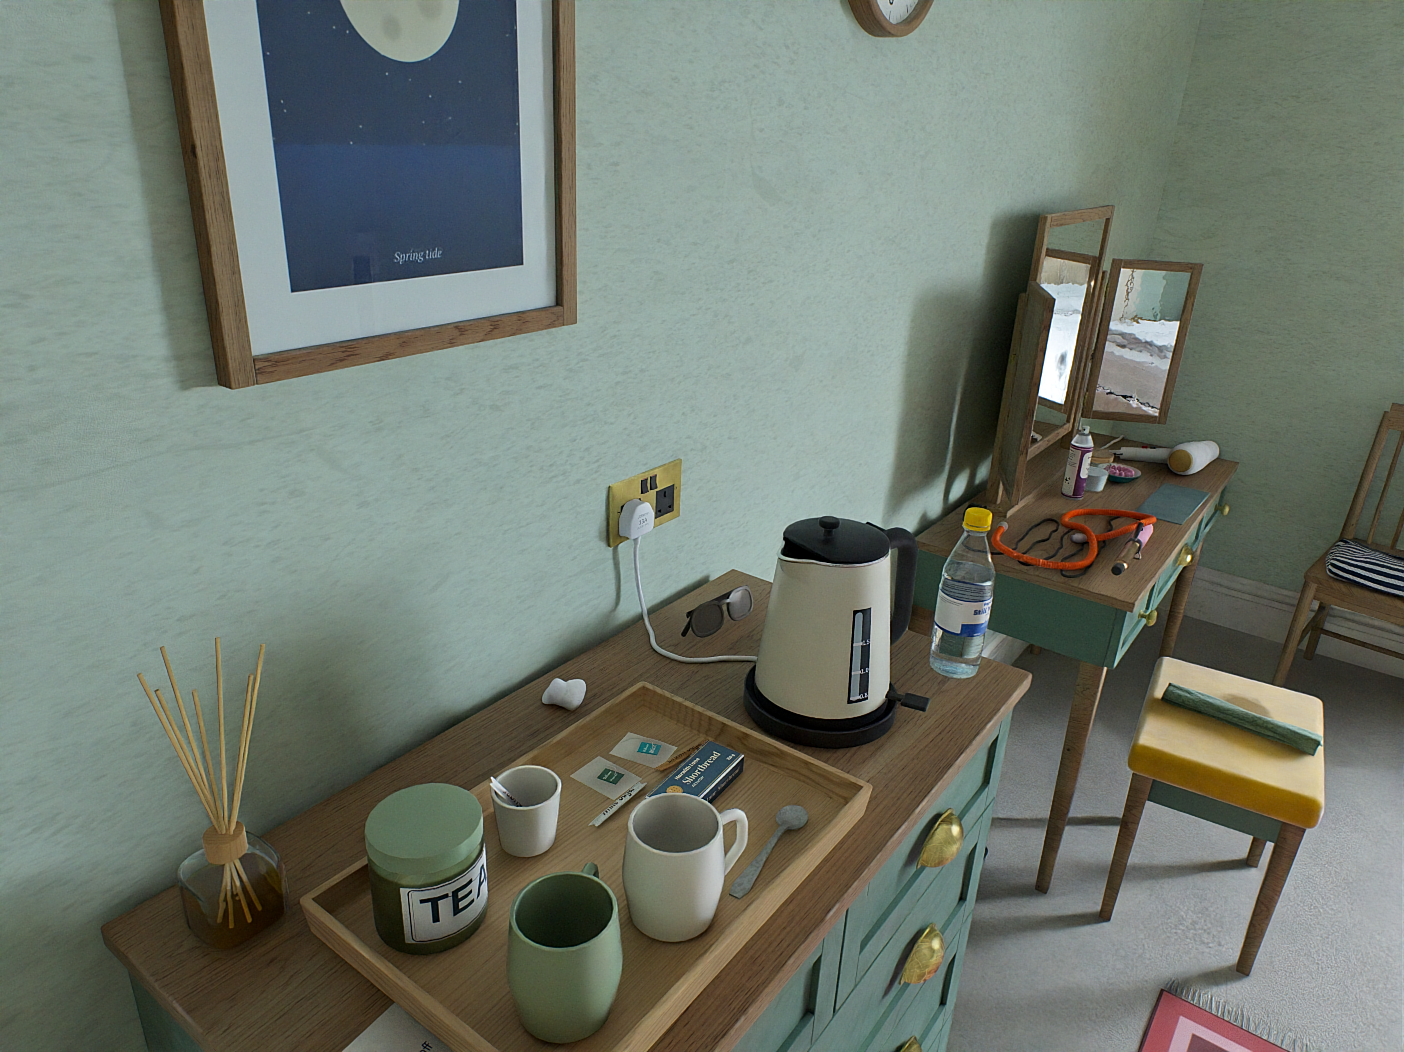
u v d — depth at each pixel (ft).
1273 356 10.123
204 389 2.538
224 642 2.778
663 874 2.491
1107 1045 5.946
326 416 2.852
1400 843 7.788
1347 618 10.364
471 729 3.515
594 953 2.213
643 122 3.607
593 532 4.012
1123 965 6.526
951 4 5.329
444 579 3.405
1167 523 7.288
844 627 3.380
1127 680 9.954
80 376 2.290
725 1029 2.399
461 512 3.386
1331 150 9.332
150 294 2.368
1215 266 10.202
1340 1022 6.172
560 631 4.009
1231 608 11.045
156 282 2.372
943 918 4.199
